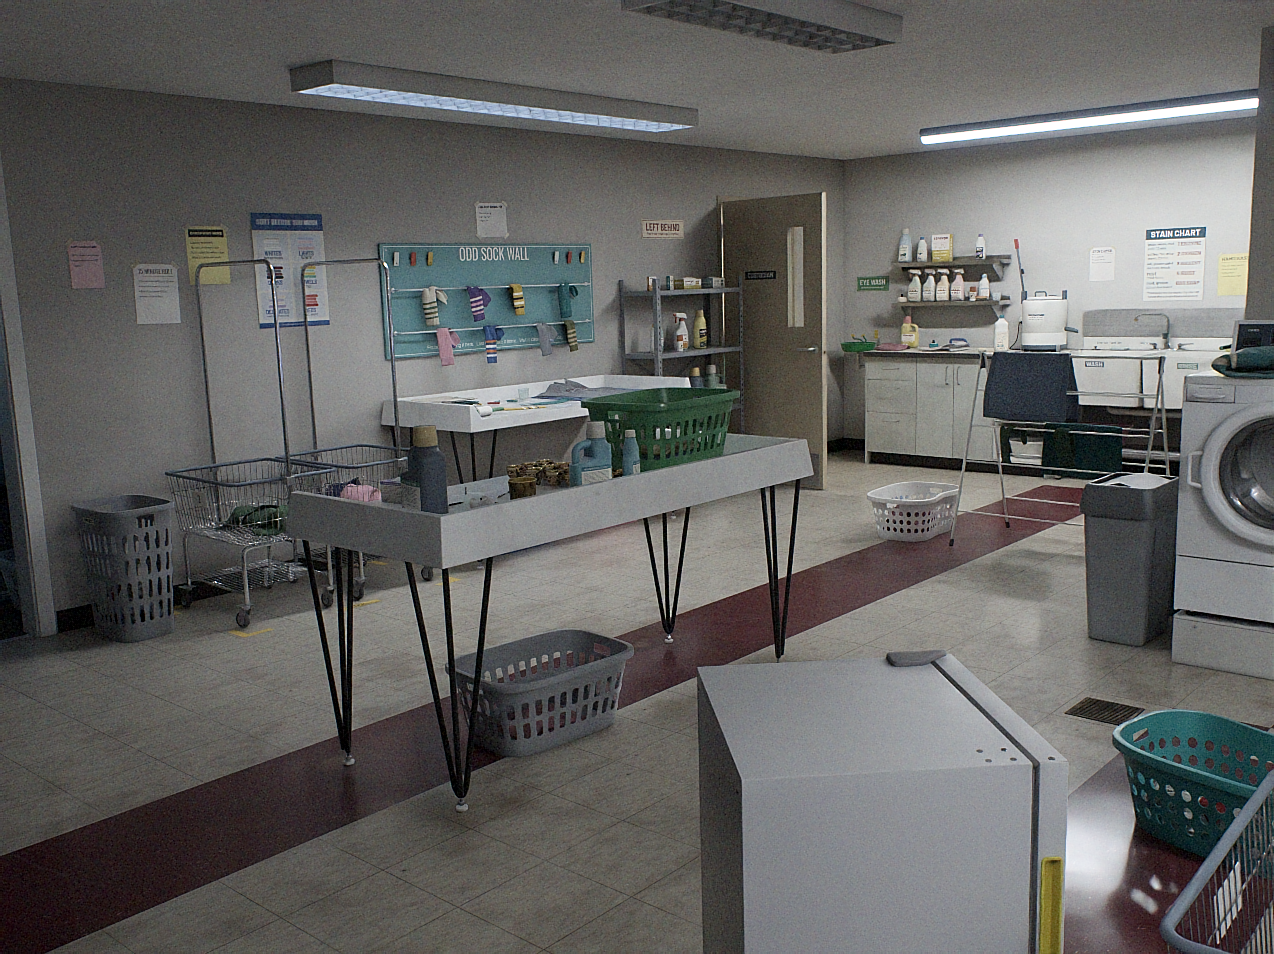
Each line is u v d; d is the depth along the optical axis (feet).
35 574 17.771
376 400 22.102
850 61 17.669
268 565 19.728
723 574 20.389
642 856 10.535
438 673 15.667
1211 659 14.889
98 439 18.338
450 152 22.880
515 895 9.938
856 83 19.746
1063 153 29.073
